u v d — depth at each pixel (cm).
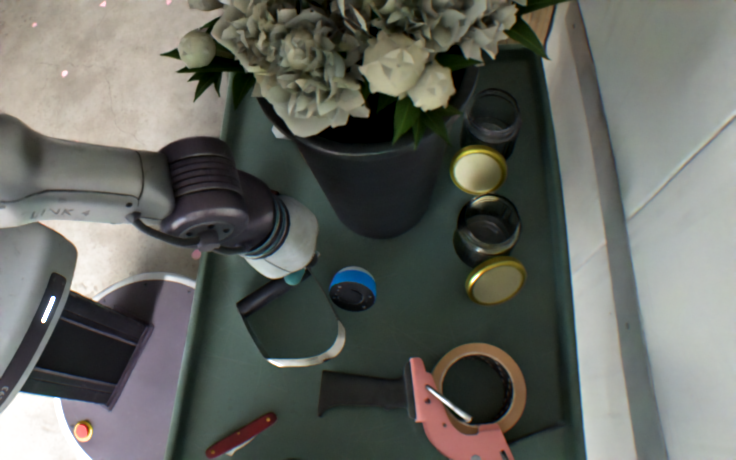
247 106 87.6
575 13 69.0
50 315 64.6
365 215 60.4
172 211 37.5
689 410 38.8
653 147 46.4
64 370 104.5
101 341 113.3
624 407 50.4
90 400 115.2
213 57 40.3
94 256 172.9
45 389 100.7
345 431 58.5
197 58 39.1
